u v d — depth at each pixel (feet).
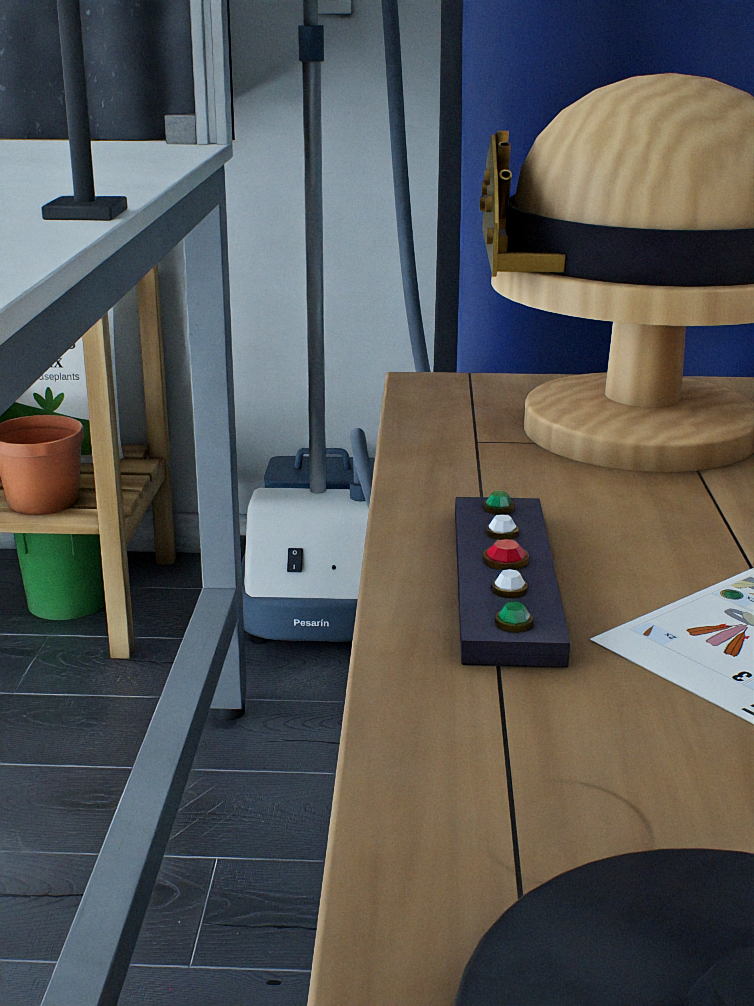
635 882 1.221
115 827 4.176
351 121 6.956
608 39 3.182
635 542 2.091
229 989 4.485
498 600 1.802
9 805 5.499
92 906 3.814
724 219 2.183
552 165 2.300
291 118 6.964
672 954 1.115
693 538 2.107
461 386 2.923
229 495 5.685
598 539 2.102
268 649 6.817
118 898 3.848
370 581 1.949
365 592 1.913
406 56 6.812
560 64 3.165
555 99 3.196
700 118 2.201
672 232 2.172
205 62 5.049
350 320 7.392
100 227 3.323
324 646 6.850
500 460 2.458
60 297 2.953
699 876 1.229
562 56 3.158
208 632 5.455
